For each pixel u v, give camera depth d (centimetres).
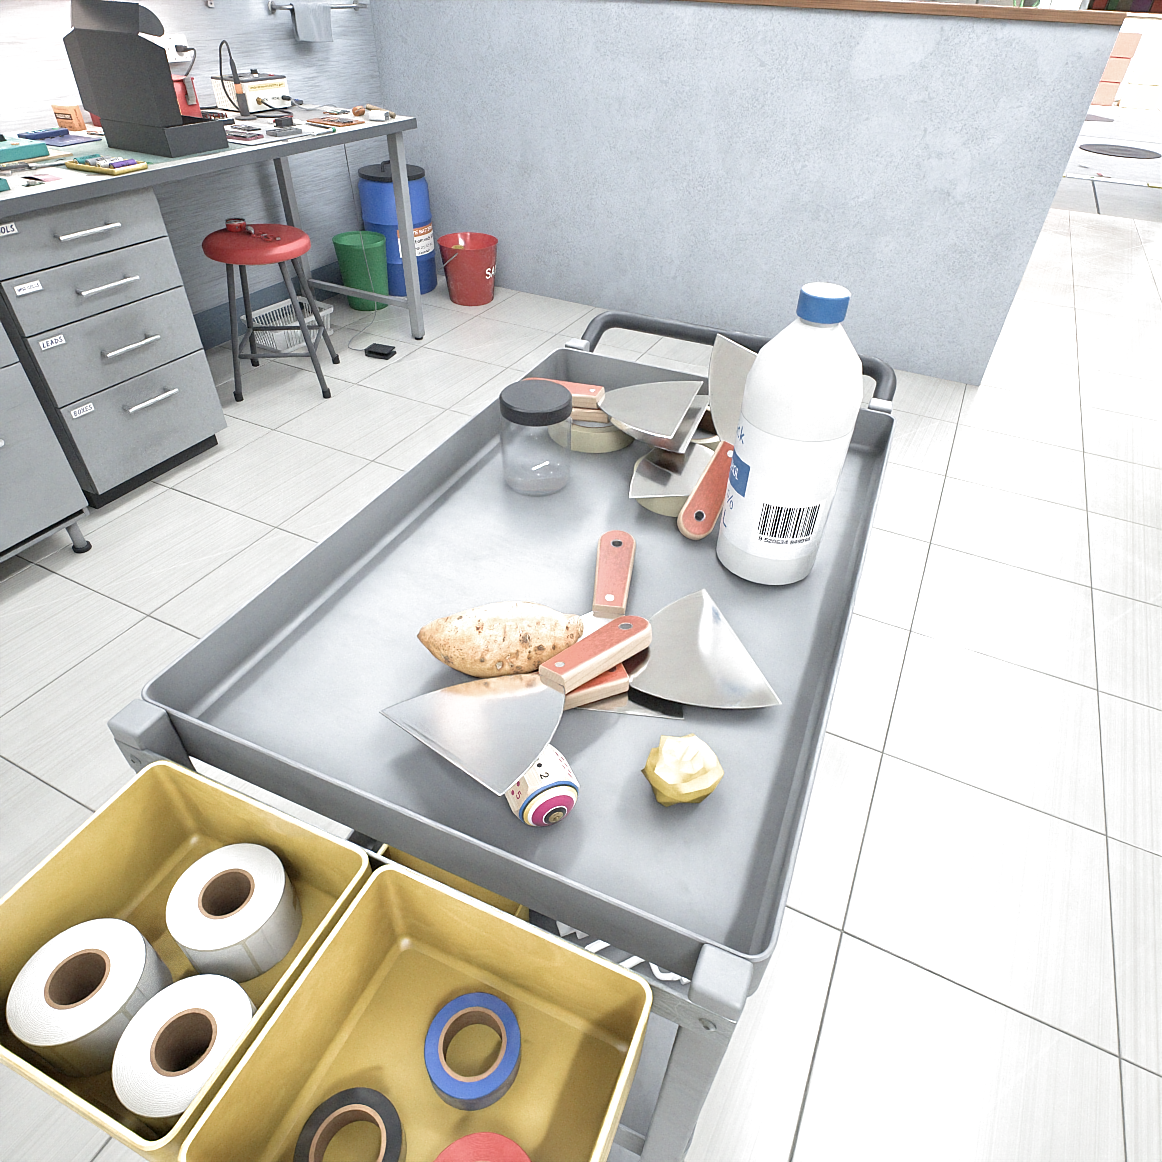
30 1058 37.3
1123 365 307.1
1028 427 260.7
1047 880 128.3
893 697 160.0
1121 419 268.2
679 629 56.2
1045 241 454.3
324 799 42.8
